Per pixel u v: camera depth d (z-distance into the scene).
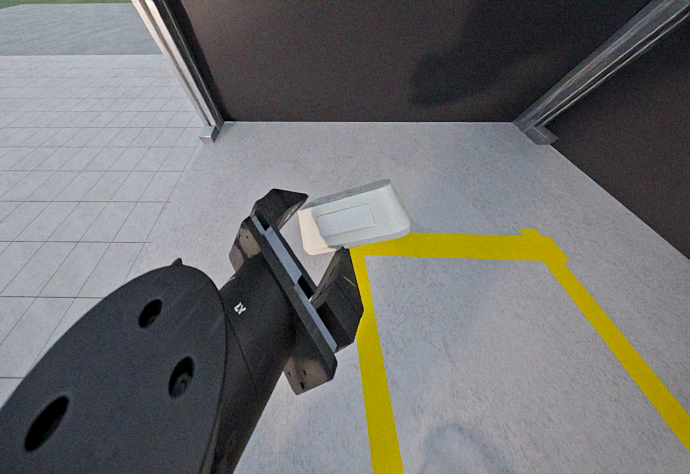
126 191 1.226
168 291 0.072
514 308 0.284
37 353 0.741
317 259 0.331
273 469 0.199
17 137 1.590
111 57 2.719
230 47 0.416
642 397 0.228
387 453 0.205
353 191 0.238
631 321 0.273
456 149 0.502
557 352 0.253
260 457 0.204
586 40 0.392
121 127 1.662
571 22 0.368
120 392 0.053
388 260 0.329
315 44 0.408
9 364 0.722
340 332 0.122
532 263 0.323
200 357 0.060
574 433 0.212
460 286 0.303
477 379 0.238
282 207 0.172
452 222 0.372
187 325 0.066
